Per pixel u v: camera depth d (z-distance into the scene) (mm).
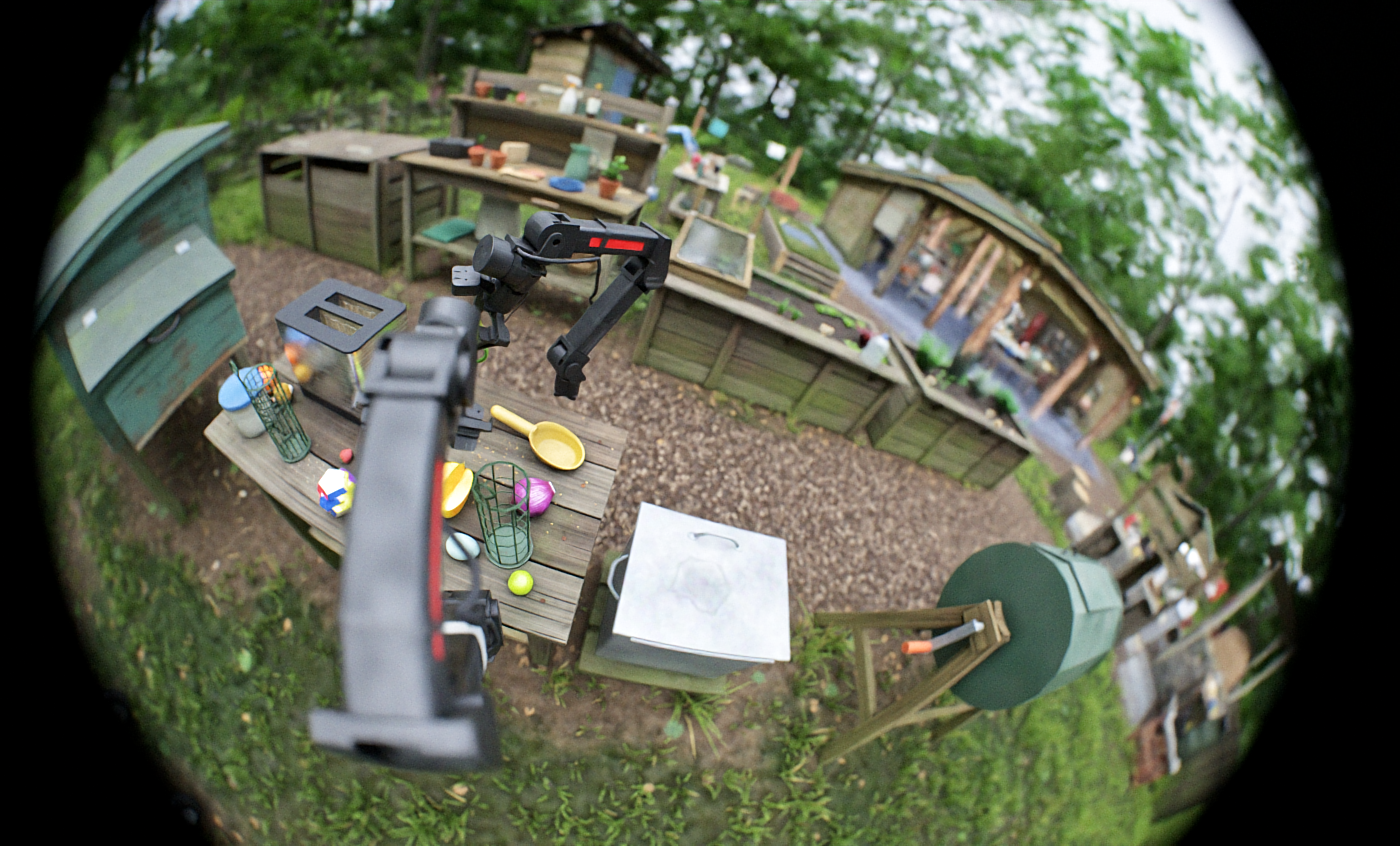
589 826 581
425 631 126
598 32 2815
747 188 8104
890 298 6554
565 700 873
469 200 3318
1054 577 571
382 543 141
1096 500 3991
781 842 630
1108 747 770
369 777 419
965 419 2218
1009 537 2280
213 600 438
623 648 796
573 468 709
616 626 668
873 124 12756
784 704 1056
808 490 1946
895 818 699
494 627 318
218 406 850
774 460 2032
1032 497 2952
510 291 556
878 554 1755
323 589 750
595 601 1062
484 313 2069
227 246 1431
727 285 1928
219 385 903
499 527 554
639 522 876
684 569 821
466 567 489
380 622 116
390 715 93
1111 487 5204
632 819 633
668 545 856
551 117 1804
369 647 108
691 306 1974
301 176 1817
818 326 2284
